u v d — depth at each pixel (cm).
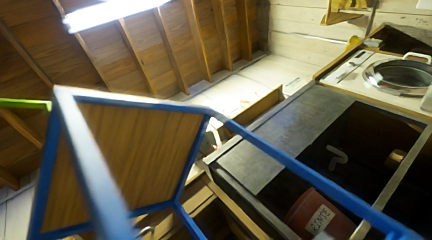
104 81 205.4
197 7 253.2
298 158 136.1
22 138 198.4
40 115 199.6
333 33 247.9
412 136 125.4
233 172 105.6
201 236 87.1
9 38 151.7
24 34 168.8
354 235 77.7
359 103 134.1
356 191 147.5
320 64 283.1
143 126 74.0
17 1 158.7
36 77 185.3
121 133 69.7
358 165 162.6
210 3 261.8
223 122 82.3
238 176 103.3
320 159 147.5
